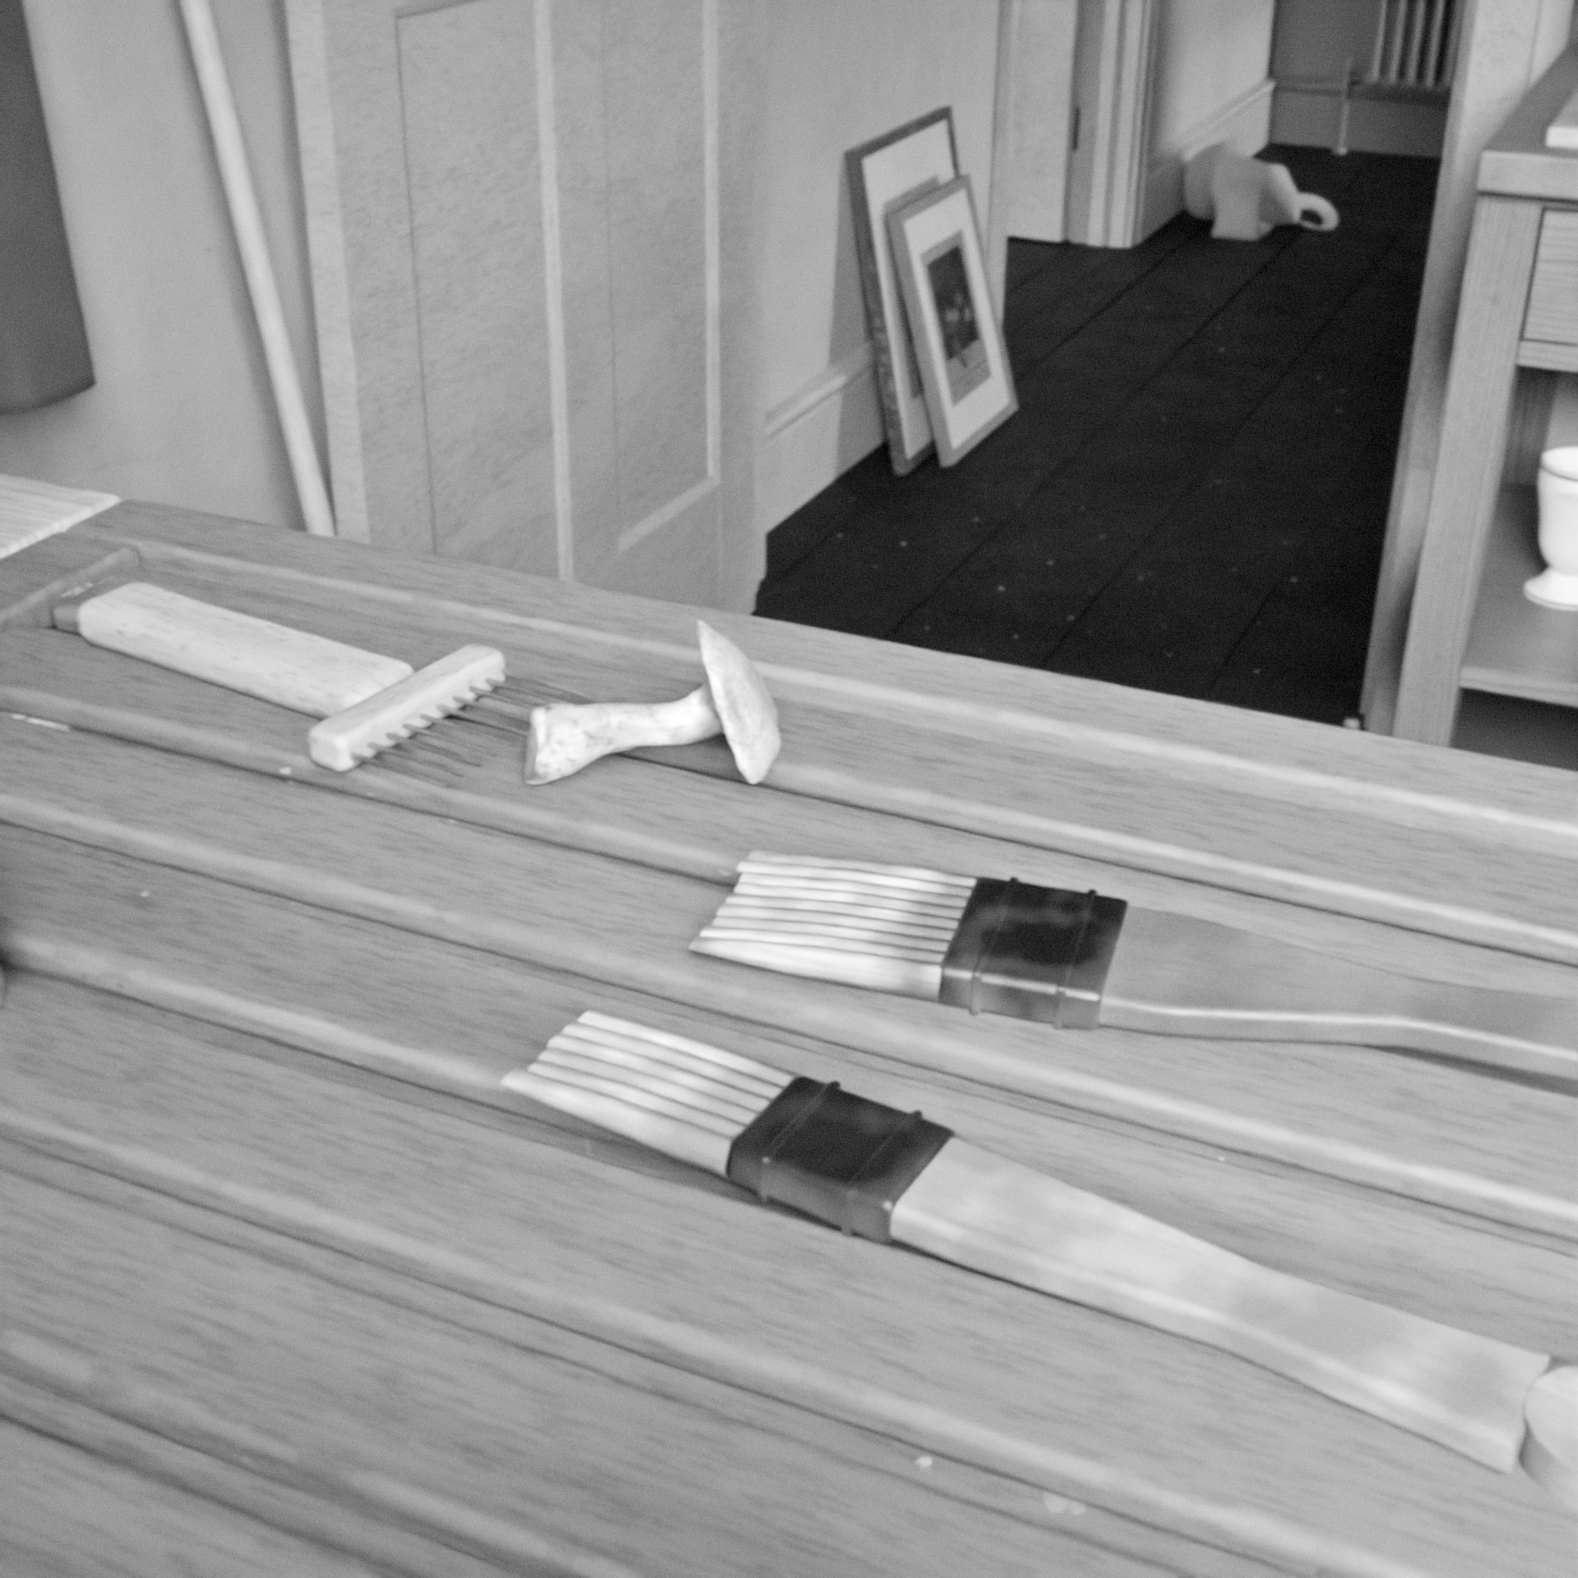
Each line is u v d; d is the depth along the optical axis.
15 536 0.605
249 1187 0.354
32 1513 0.291
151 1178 0.362
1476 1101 0.378
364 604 0.577
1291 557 3.021
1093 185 4.589
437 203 1.961
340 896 0.443
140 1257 0.338
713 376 2.564
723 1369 0.322
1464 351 1.714
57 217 1.484
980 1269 0.334
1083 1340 0.323
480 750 0.484
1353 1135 0.369
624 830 0.464
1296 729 0.502
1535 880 0.448
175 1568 0.283
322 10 1.738
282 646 0.520
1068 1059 0.389
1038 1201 0.340
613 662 0.550
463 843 0.458
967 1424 0.308
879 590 2.901
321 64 1.758
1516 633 1.894
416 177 1.922
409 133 1.899
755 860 0.441
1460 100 2.191
